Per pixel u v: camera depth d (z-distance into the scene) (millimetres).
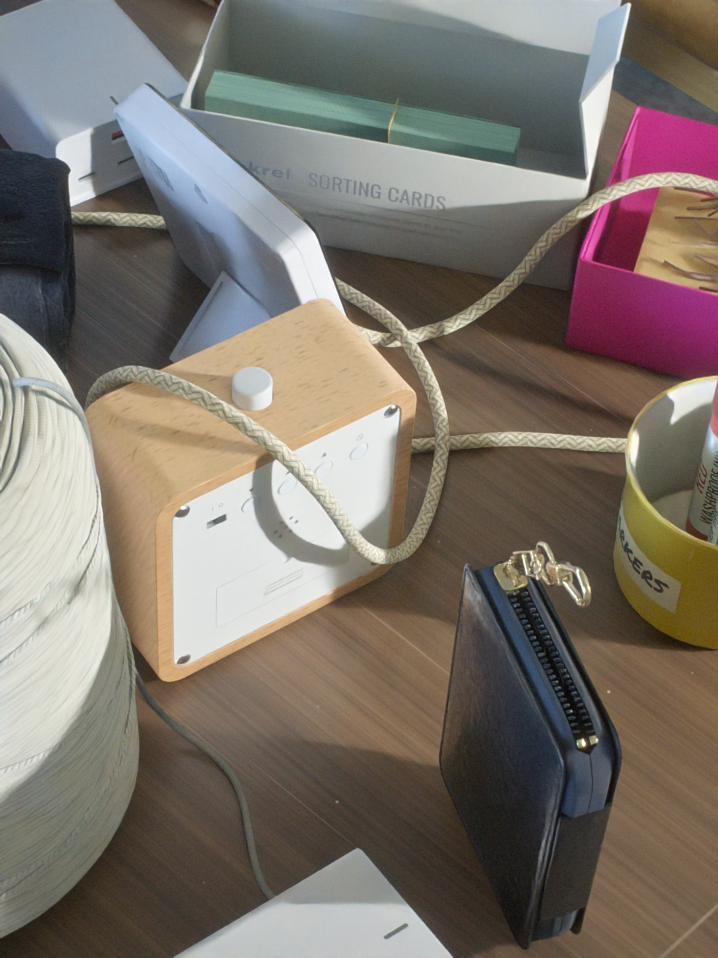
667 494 920
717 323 936
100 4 1031
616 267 994
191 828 828
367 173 965
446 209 970
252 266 897
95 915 805
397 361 963
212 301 953
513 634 739
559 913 778
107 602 754
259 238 859
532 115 1021
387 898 771
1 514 683
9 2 1088
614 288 940
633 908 815
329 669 871
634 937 809
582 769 719
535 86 1009
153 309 975
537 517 917
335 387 818
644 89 2180
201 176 874
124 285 982
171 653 849
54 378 721
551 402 953
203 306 953
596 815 737
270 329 833
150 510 791
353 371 823
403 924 766
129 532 815
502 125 966
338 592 886
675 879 823
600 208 954
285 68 1030
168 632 839
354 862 779
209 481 792
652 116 991
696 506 894
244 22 1016
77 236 998
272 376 820
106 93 996
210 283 975
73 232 999
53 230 901
